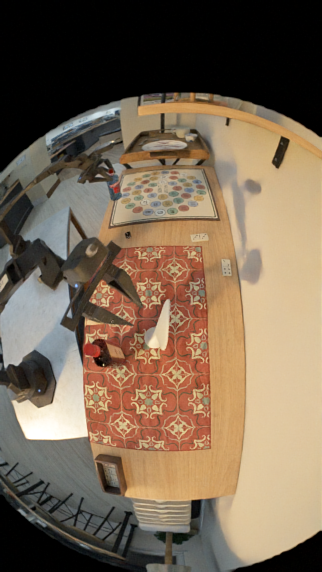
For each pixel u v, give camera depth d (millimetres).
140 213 543
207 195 563
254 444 380
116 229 539
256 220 353
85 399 462
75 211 1417
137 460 440
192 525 993
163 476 433
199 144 591
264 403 360
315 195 136
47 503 727
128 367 477
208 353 487
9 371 414
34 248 208
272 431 305
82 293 1012
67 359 601
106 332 490
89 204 1428
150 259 521
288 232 241
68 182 1533
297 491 154
